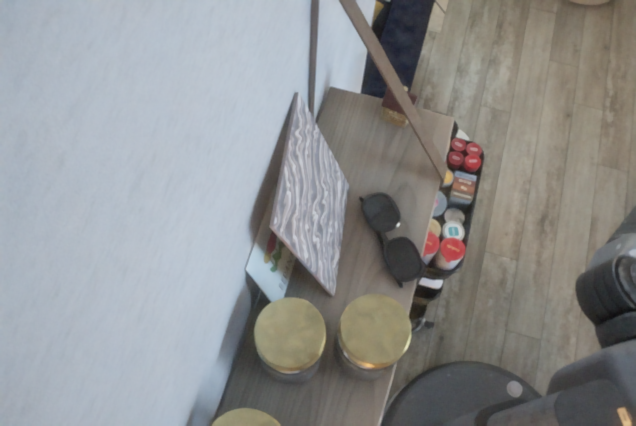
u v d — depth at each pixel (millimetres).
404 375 2211
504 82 2737
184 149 367
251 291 769
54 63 207
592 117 2672
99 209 274
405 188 878
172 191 367
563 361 2240
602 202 2505
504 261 2394
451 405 1920
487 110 2675
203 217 452
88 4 218
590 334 2282
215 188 463
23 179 208
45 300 247
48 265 242
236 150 494
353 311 673
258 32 460
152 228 350
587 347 2262
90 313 295
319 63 806
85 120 240
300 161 687
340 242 835
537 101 2700
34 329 244
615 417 850
